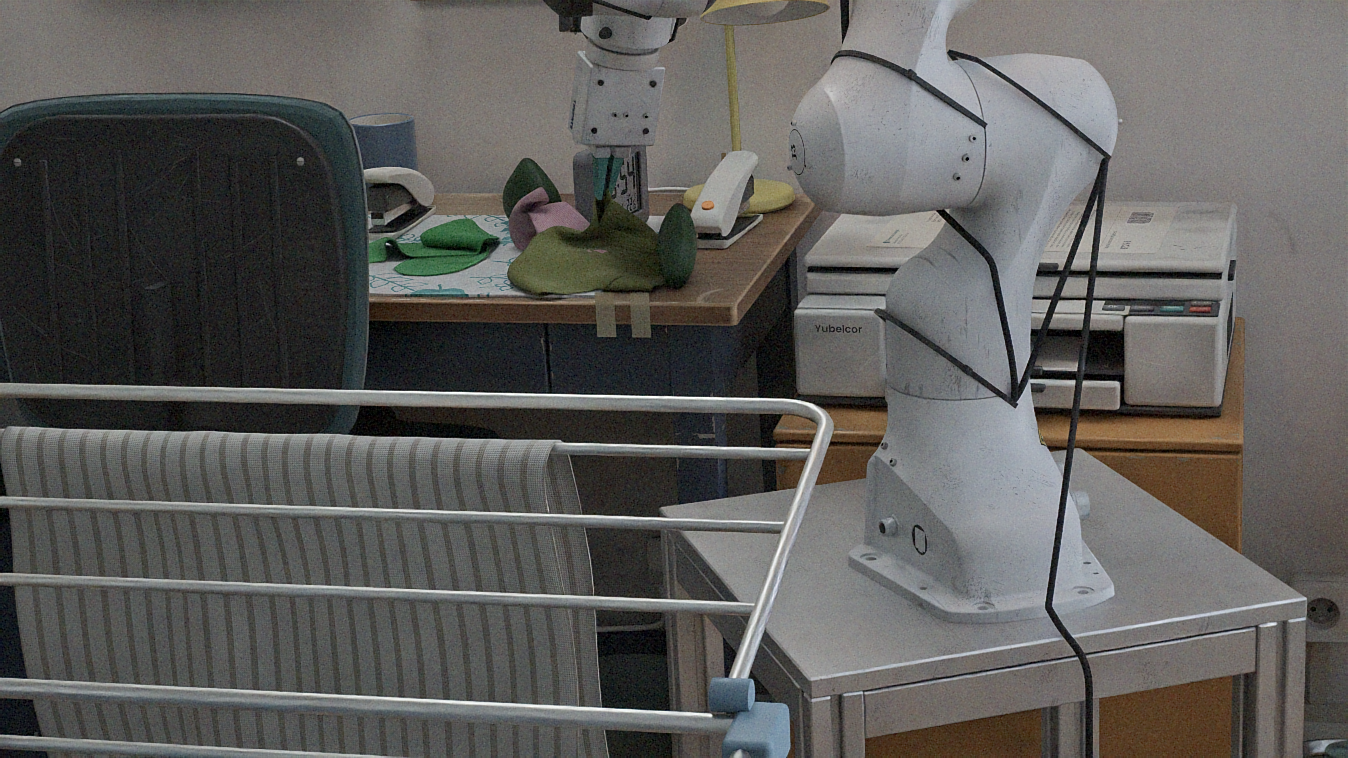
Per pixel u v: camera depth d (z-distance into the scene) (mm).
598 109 2367
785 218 2665
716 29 2776
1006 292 1802
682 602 1007
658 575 2919
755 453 1129
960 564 1776
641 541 2936
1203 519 2317
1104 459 2322
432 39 2855
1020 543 1774
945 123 1753
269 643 1205
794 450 1125
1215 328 2323
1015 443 1821
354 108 2902
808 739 1698
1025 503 1787
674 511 2025
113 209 2348
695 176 2831
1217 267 2359
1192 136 2690
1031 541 1776
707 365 2367
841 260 2455
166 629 1215
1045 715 2187
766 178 2813
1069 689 1742
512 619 1171
